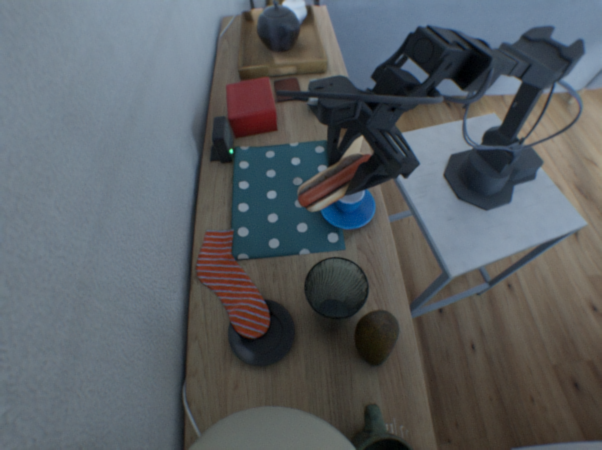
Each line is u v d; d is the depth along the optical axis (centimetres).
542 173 83.9
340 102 29.6
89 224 33.4
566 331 123.5
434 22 135.5
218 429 26.6
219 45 101.1
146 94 49.9
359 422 46.9
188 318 60.7
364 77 162.7
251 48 97.6
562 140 177.1
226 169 73.1
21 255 24.0
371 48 147.4
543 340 122.5
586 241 143.4
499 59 29.5
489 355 121.5
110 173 38.4
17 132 24.5
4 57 24.0
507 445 105.5
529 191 81.1
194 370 52.1
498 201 79.0
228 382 50.9
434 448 44.3
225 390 50.3
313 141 75.8
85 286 31.6
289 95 26.6
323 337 53.9
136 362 39.7
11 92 24.2
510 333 125.1
